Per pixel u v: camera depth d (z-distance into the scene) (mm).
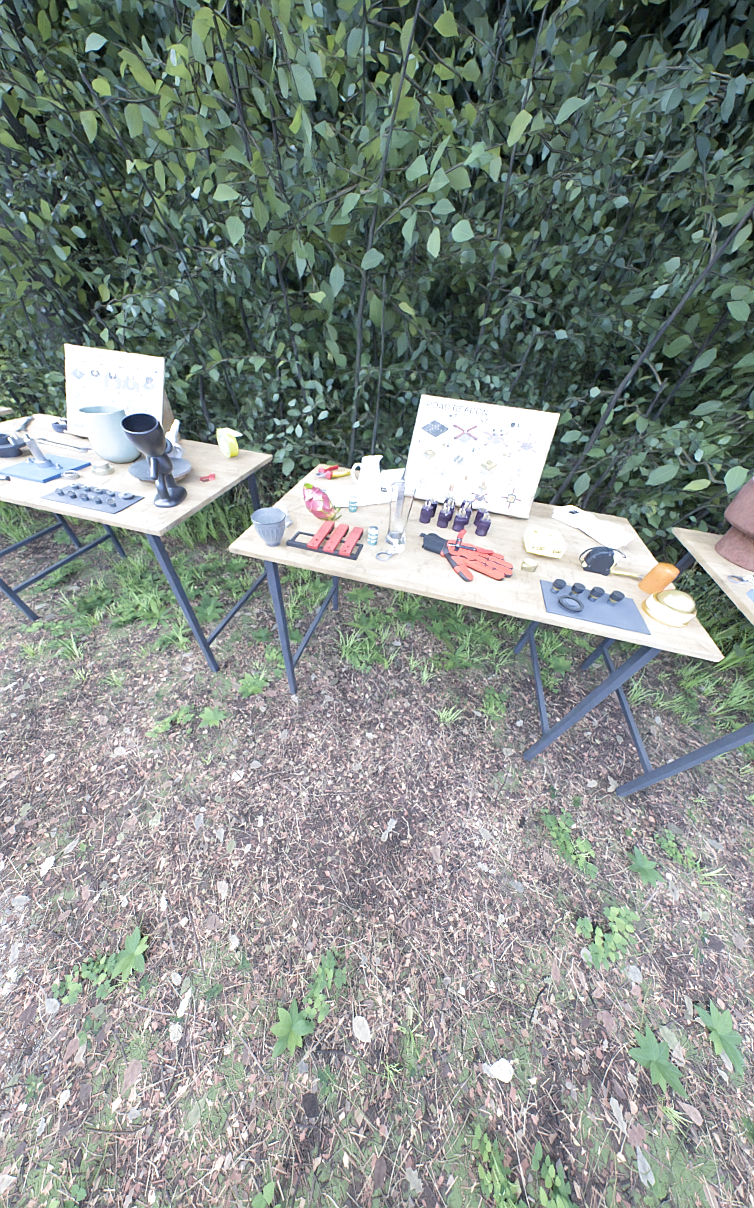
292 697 1377
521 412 988
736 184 1433
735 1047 780
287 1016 759
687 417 2022
